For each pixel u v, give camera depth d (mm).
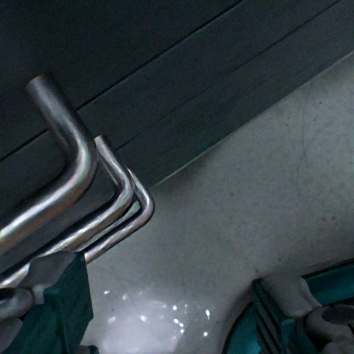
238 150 865
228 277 842
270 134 867
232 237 849
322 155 860
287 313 128
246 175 860
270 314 133
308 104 870
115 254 853
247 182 859
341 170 856
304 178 856
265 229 849
